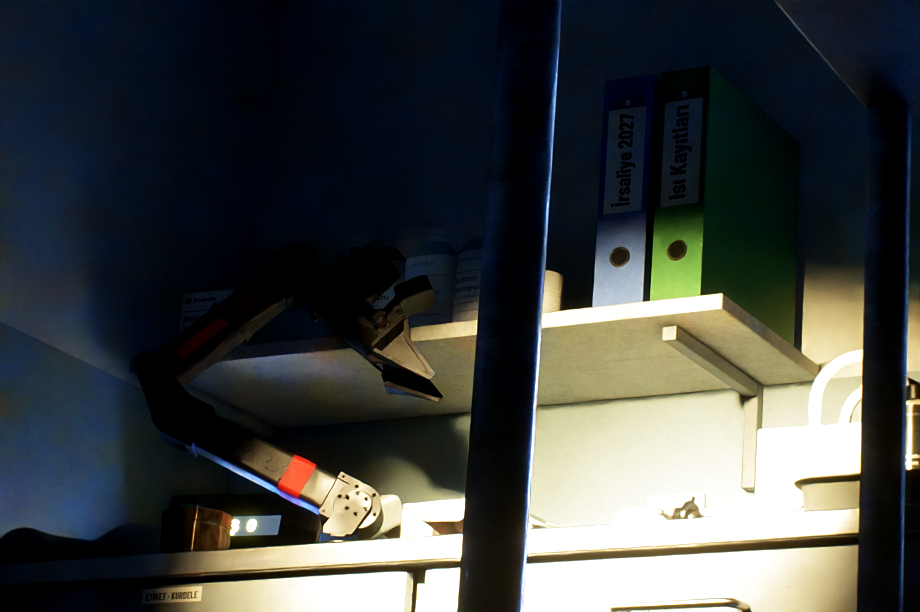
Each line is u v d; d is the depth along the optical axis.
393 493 3.843
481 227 3.631
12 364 3.580
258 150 4.157
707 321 3.359
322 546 3.050
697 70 3.444
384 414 3.863
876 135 1.488
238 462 3.393
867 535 1.415
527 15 1.063
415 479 3.832
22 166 3.643
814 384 3.337
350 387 3.743
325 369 3.669
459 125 3.995
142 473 3.808
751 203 3.502
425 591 2.981
